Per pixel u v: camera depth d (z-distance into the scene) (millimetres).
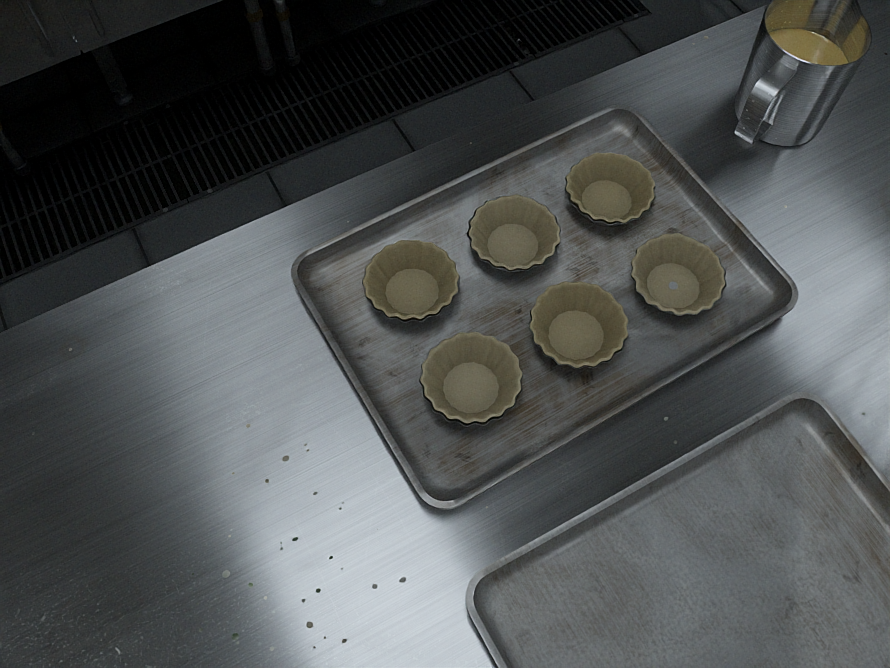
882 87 788
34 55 1422
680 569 574
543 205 691
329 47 1942
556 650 550
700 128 765
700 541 583
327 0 2006
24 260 1682
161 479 613
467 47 1930
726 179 737
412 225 711
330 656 554
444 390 635
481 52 1921
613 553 580
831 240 705
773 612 559
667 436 624
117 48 1941
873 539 581
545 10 1995
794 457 611
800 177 737
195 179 1753
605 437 624
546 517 597
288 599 571
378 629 562
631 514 593
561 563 577
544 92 1855
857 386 641
